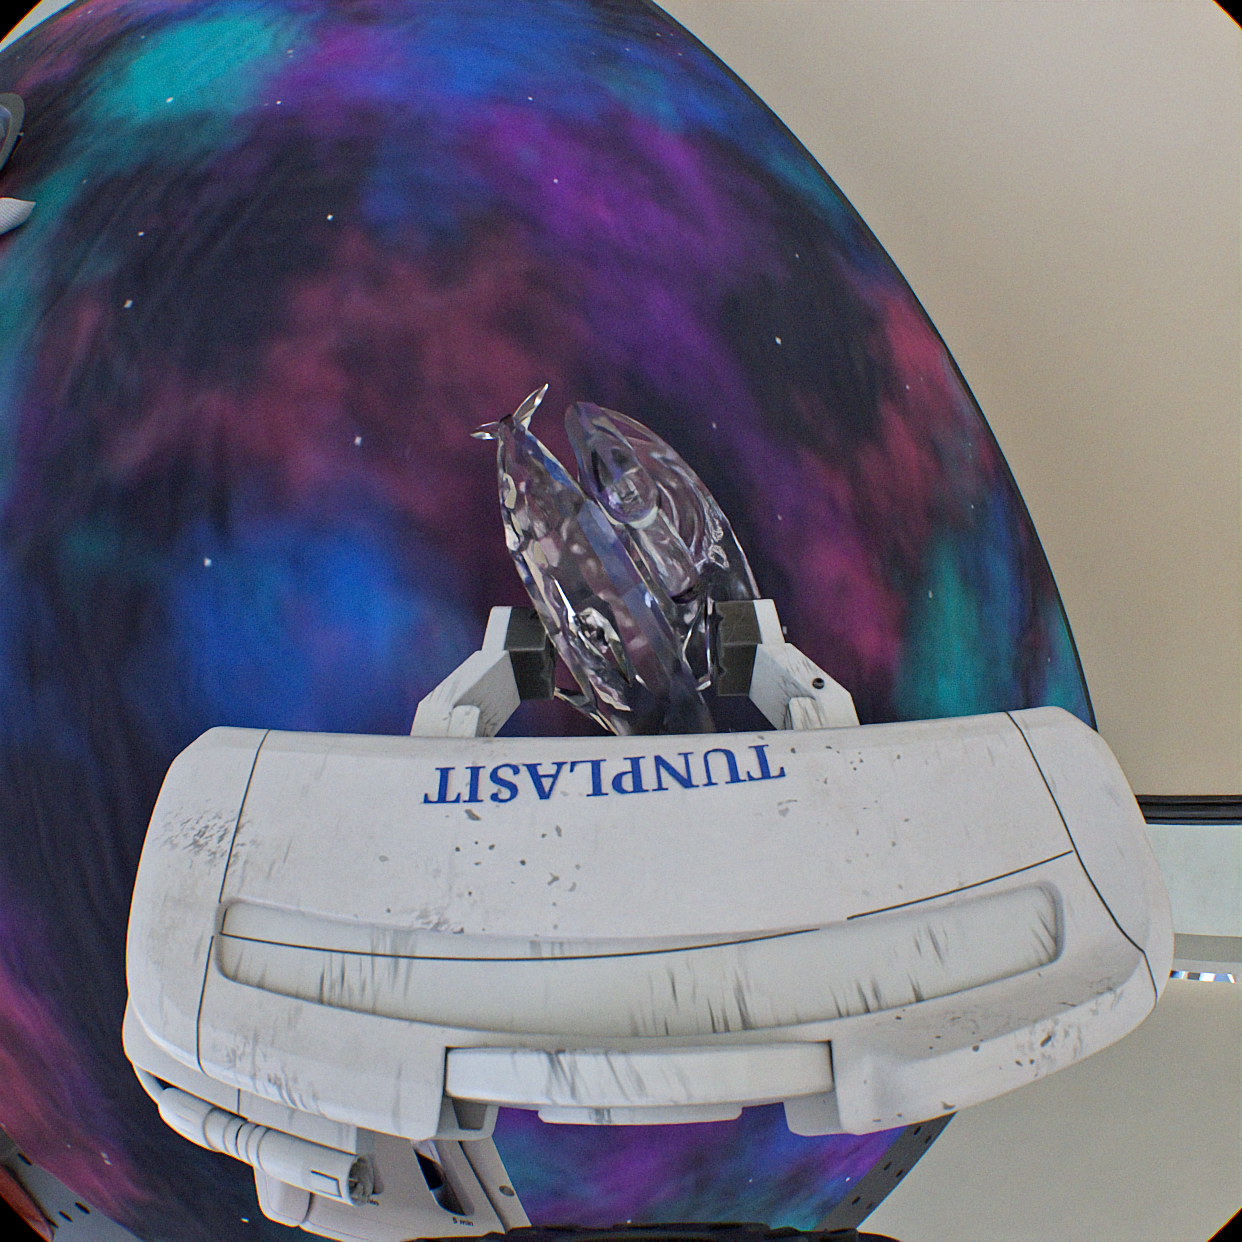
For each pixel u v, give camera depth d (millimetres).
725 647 138
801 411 384
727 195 383
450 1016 73
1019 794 93
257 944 78
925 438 455
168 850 86
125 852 181
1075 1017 54
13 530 164
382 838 93
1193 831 618
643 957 81
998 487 513
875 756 102
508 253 294
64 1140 100
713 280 361
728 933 81
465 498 274
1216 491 353
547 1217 238
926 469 449
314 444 242
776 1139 322
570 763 104
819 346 400
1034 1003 60
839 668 374
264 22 211
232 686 217
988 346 470
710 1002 75
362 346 249
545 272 301
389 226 263
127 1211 101
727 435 350
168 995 65
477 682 130
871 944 79
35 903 149
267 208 229
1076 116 247
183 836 89
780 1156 323
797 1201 328
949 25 257
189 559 211
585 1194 252
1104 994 55
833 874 86
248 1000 68
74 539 180
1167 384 345
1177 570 430
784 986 76
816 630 367
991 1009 63
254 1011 67
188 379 212
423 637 257
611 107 344
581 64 337
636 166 346
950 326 487
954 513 463
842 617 380
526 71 313
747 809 96
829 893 84
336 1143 62
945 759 100
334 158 247
